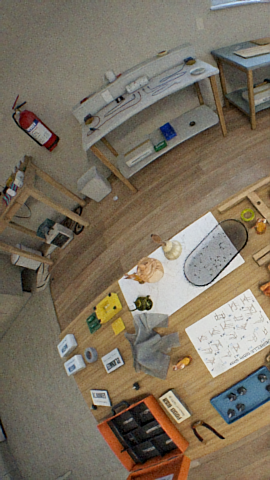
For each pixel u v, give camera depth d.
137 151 1.455
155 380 0.597
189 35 0.990
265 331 0.649
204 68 1.069
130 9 0.548
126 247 1.519
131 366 0.605
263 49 1.192
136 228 1.562
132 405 0.514
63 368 1.210
